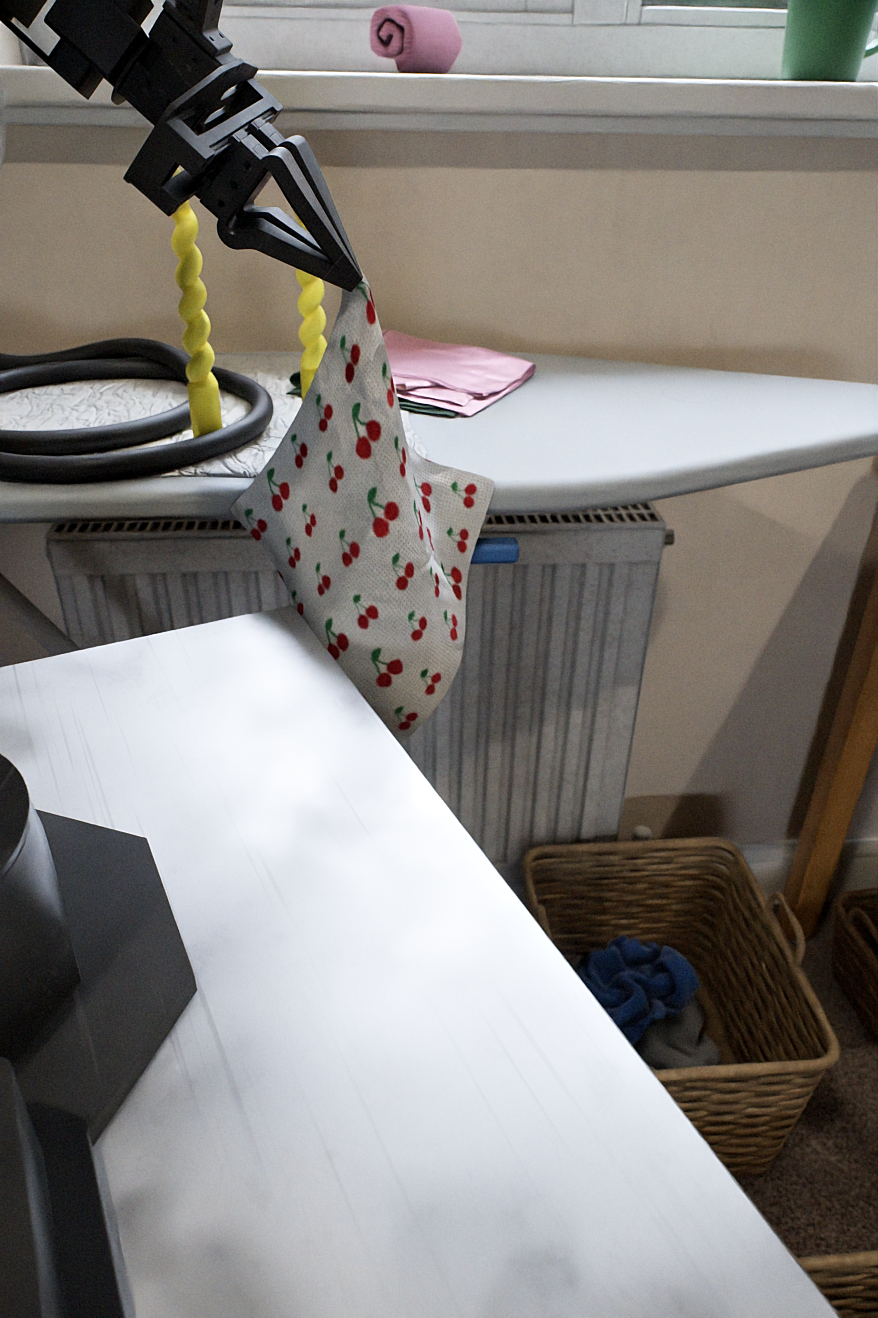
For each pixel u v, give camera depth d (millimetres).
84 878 401
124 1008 346
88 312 966
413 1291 275
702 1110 1027
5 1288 225
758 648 1259
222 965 374
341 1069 336
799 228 983
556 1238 288
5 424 736
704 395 839
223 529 1007
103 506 630
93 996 350
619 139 925
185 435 721
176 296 966
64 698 532
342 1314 270
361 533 568
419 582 588
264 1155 309
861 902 1359
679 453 707
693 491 700
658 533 1044
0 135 274
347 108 854
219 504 636
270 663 567
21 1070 324
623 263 986
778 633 1249
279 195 925
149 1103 324
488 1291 275
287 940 386
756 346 1044
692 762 1355
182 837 437
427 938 388
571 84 858
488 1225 291
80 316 968
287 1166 306
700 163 942
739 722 1323
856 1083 1233
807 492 1144
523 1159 309
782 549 1183
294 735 505
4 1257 231
